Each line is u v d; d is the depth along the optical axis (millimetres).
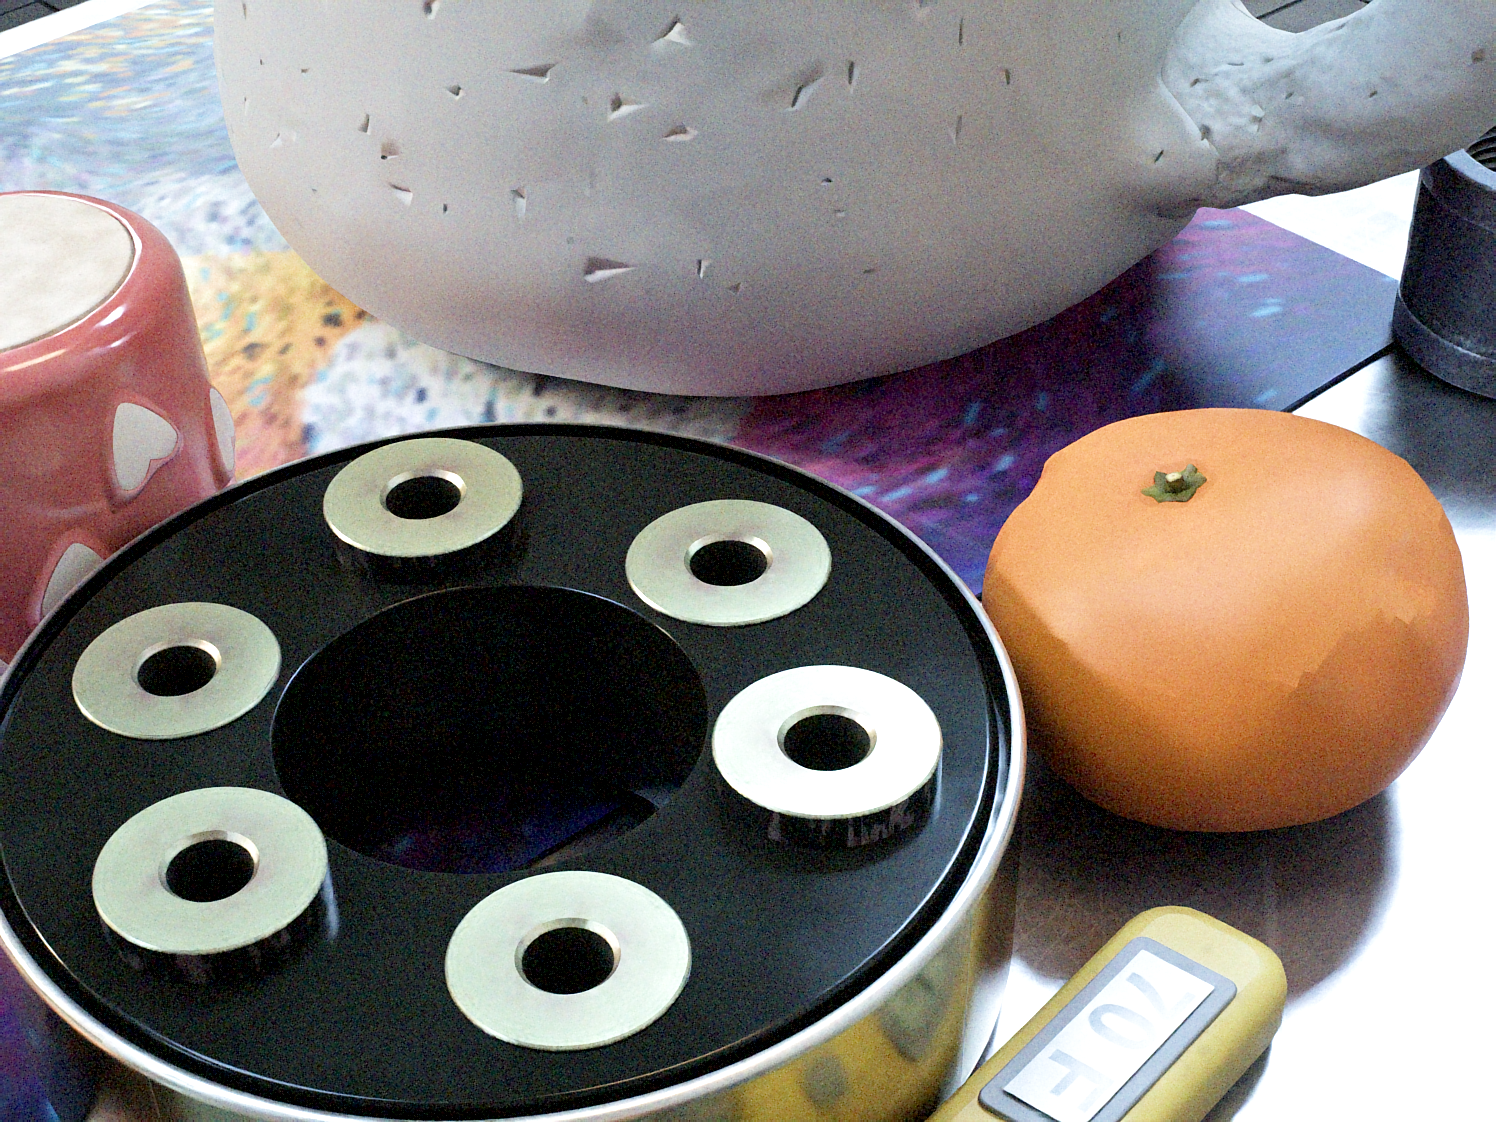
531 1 376
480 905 281
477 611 333
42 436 332
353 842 348
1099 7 395
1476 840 341
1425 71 387
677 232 393
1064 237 412
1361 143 402
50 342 332
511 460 353
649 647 326
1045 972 325
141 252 351
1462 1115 300
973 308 414
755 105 381
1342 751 319
